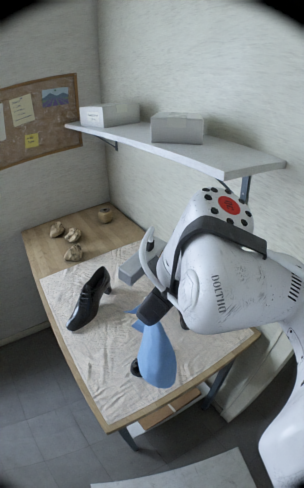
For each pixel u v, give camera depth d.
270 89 0.450
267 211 0.629
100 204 1.585
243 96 0.529
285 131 0.477
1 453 0.968
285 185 0.545
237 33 0.419
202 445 1.121
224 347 0.750
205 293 0.189
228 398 1.158
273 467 0.096
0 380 1.438
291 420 0.107
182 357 0.733
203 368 0.696
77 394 1.425
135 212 1.365
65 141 1.253
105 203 1.592
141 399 0.624
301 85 0.373
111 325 0.842
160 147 0.558
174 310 0.889
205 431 1.197
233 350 0.738
